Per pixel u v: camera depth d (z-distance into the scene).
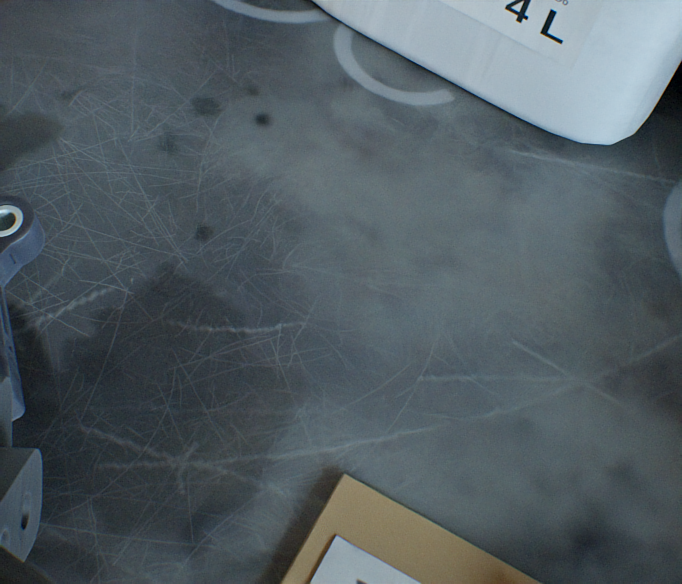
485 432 0.382
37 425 0.349
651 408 0.403
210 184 0.427
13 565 0.146
